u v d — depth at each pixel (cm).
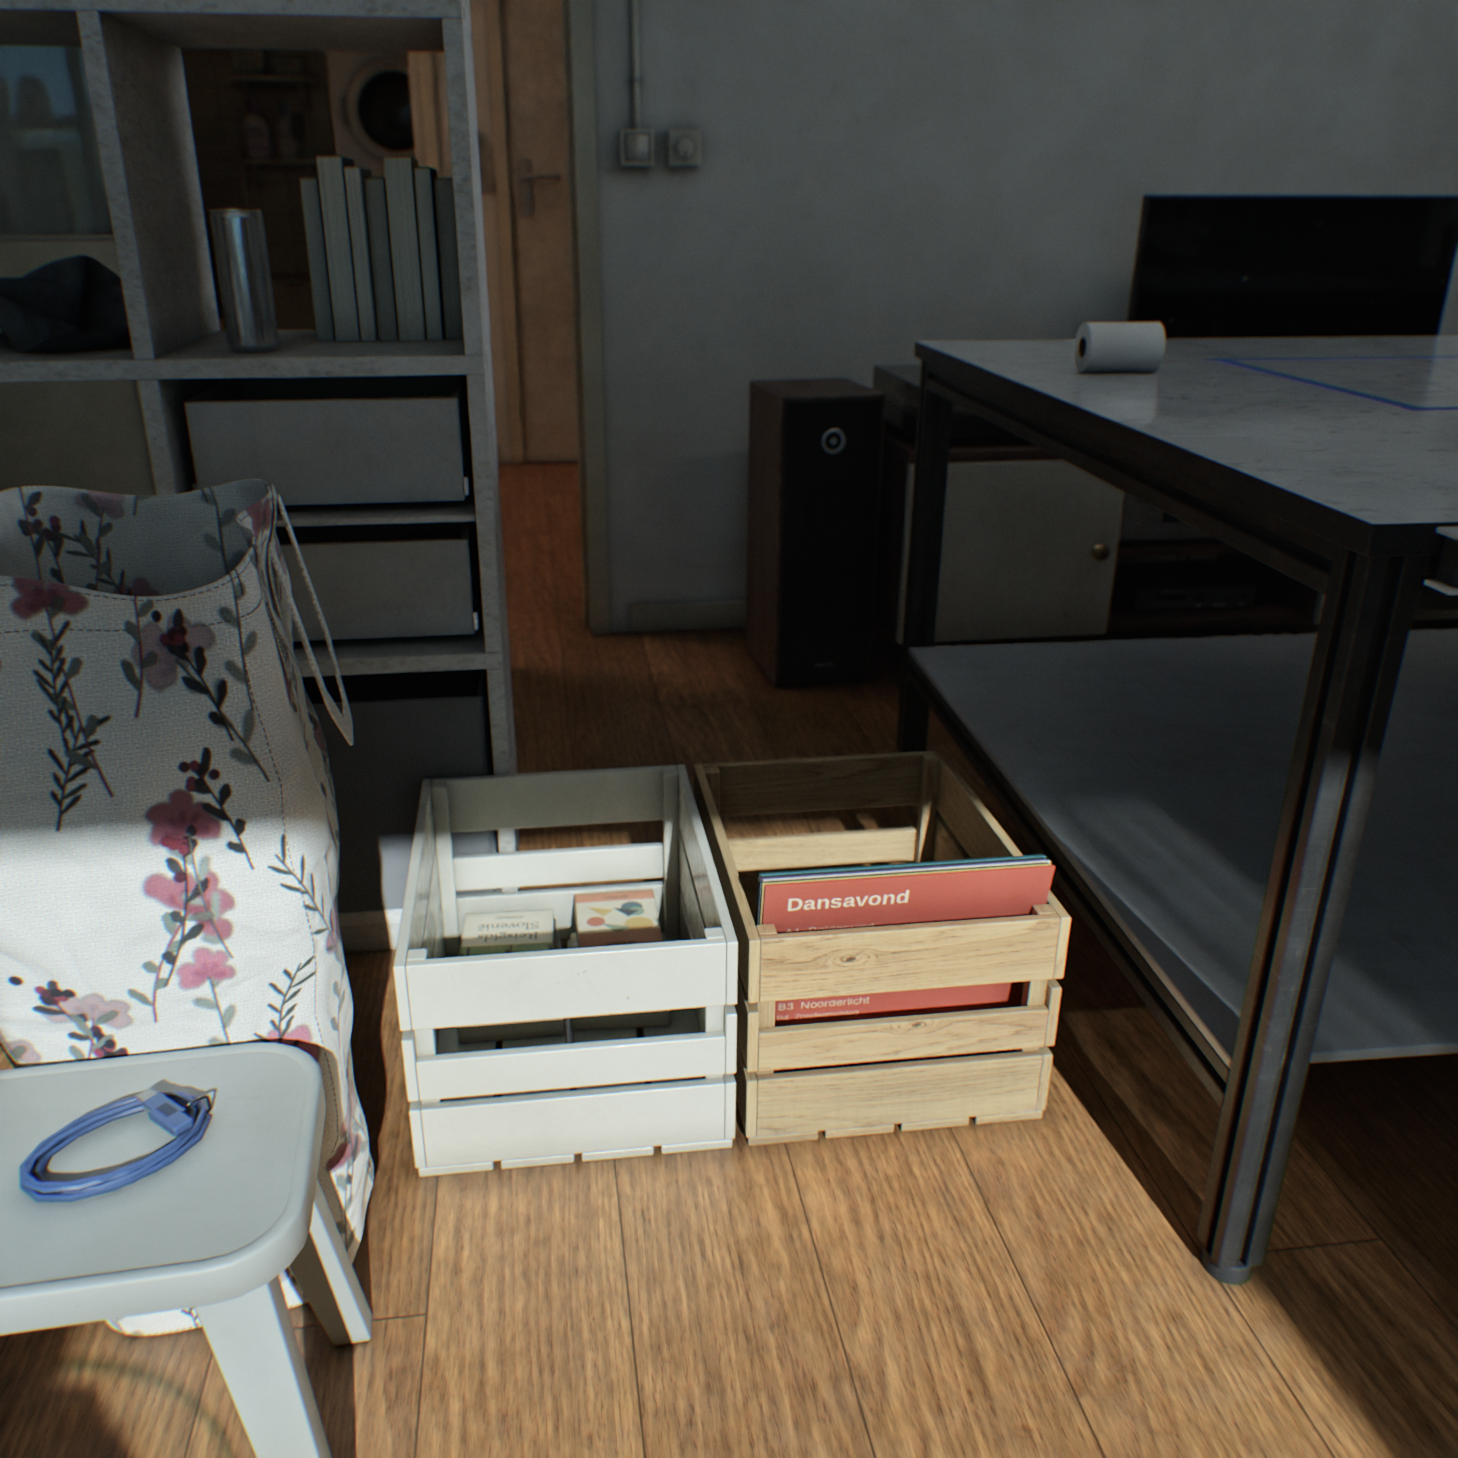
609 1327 118.3
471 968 127.2
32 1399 111.0
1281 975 109.1
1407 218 270.5
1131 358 170.5
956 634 264.4
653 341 283.4
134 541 124.1
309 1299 112.0
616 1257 126.1
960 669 216.2
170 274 151.5
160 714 94.4
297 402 150.9
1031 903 137.4
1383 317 278.2
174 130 156.7
